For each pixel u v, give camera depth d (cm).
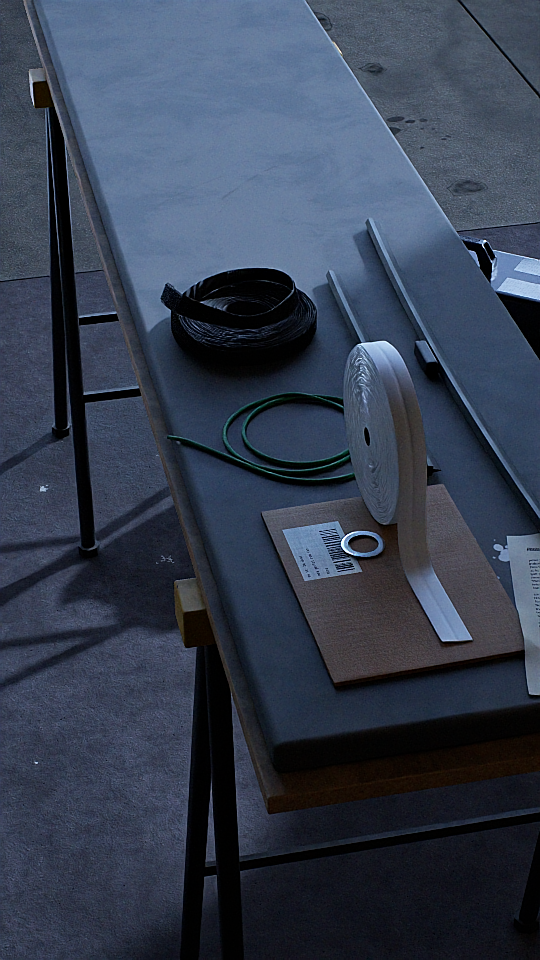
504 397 181.9
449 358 188.0
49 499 299.1
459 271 203.0
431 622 152.7
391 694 146.4
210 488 169.8
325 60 252.2
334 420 178.9
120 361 333.9
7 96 431.8
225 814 171.6
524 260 295.4
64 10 268.7
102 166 225.6
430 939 223.5
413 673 148.5
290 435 176.8
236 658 154.9
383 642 150.9
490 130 413.5
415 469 155.2
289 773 143.6
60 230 268.6
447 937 223.7
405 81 436.5
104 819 240.5
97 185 221.8
